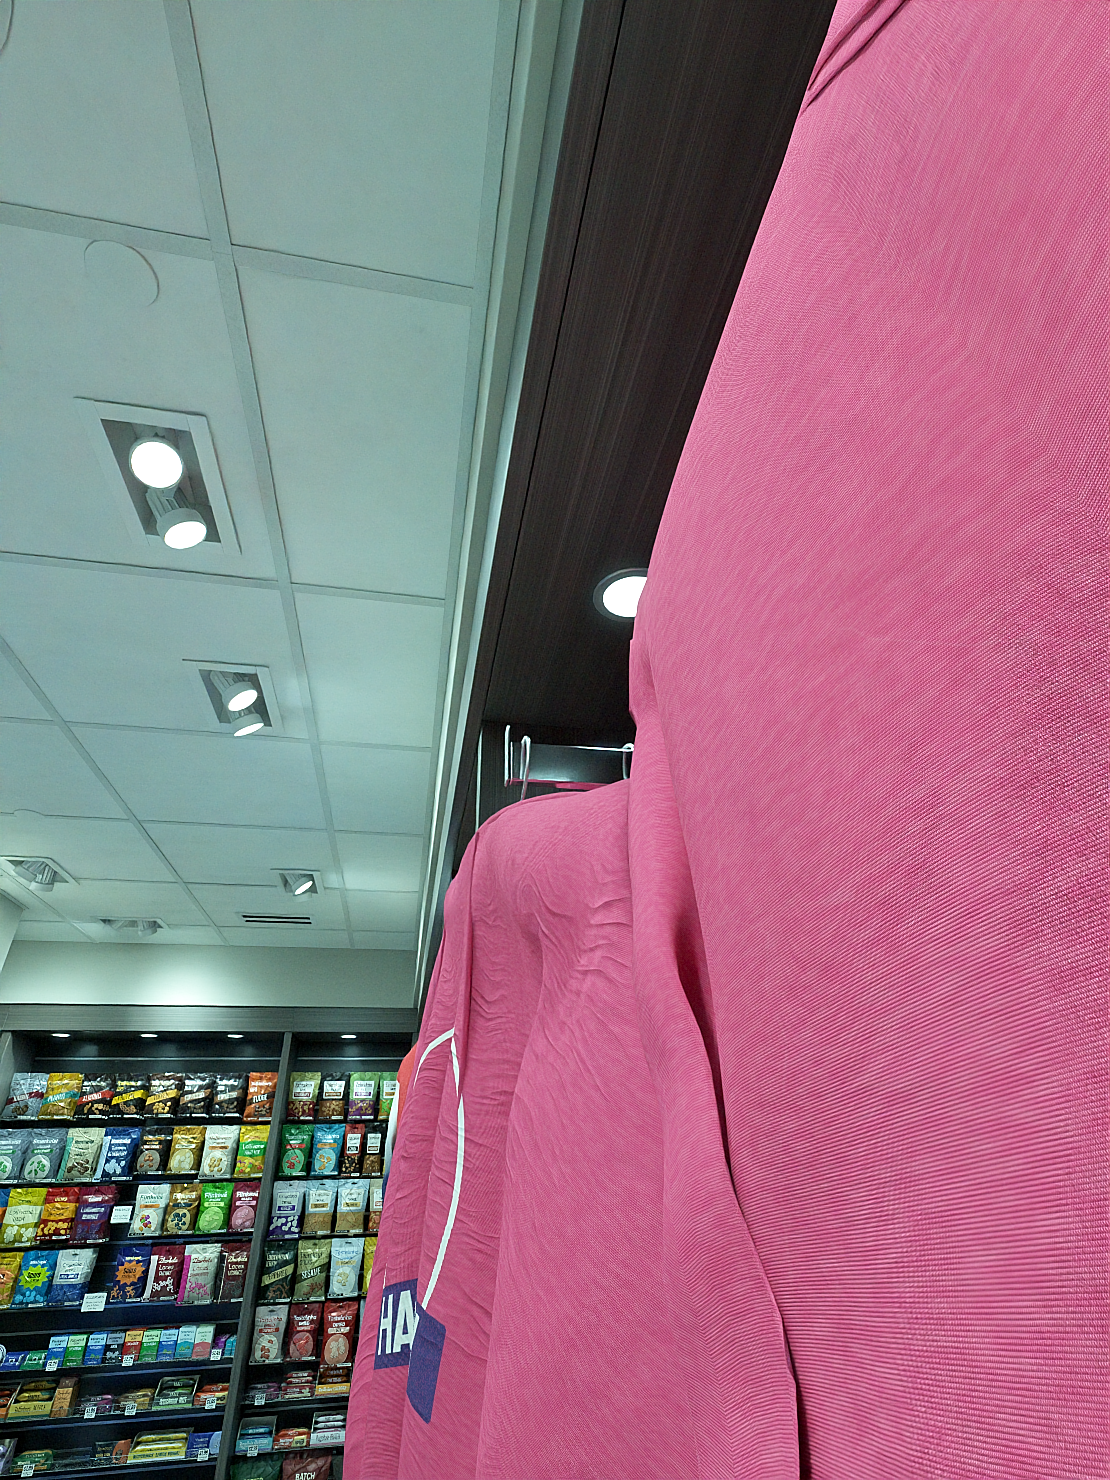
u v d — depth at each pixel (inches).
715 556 6.23
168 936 138.09
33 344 39.13
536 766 24.97
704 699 6.15
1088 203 3.09
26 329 38.43
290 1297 125.25
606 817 14.15
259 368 40.58
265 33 28.57
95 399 41.99
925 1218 3.51
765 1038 4.88
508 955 17.91
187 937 138.96
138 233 34.42
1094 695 3.12
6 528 50.22
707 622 6.24
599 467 26.00
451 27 28.53
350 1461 20.02
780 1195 4.67
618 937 11.98
